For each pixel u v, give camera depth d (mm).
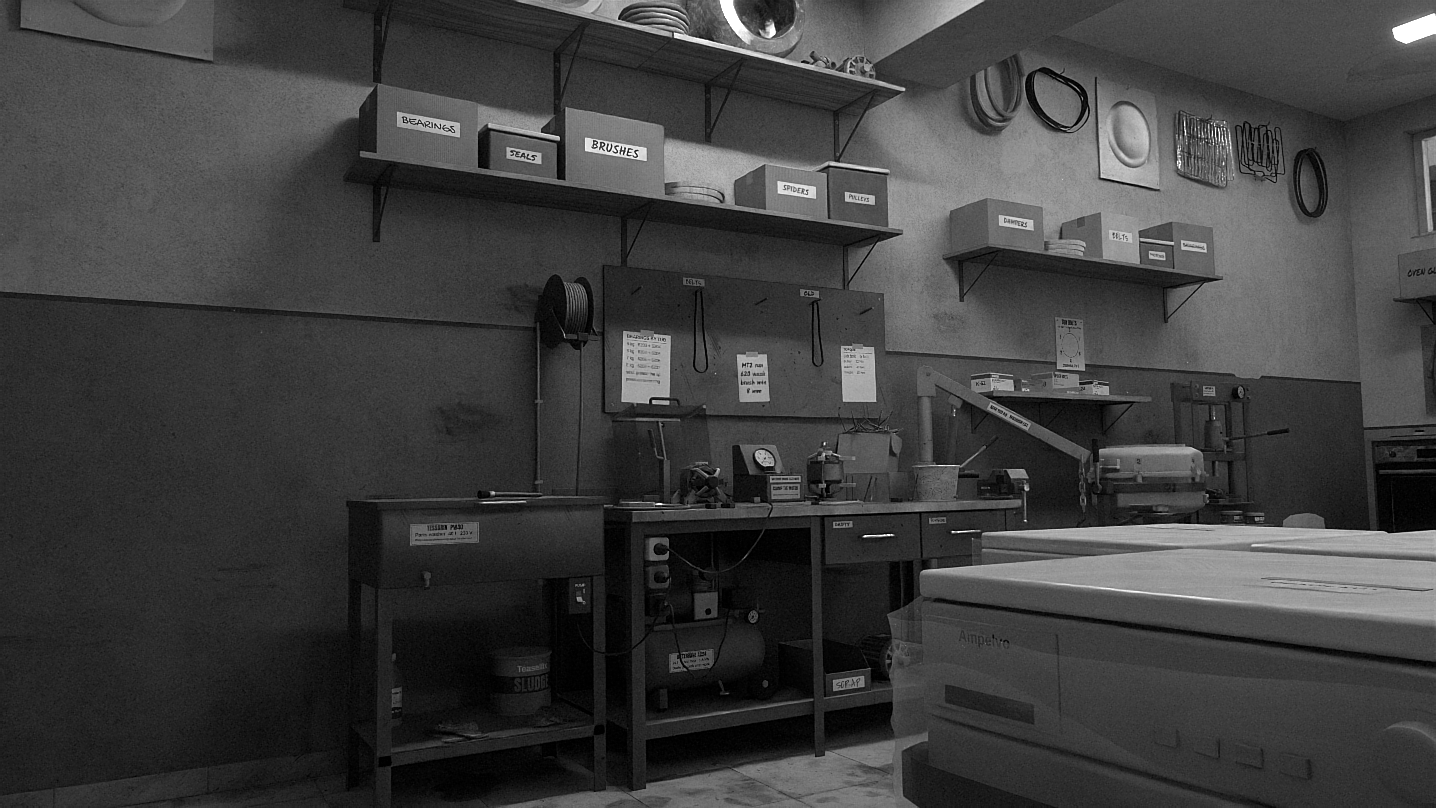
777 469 3663
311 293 3375
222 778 3140
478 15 3565
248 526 3228
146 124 3165
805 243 4419
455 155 3384
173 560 3116
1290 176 6363
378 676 2793
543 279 3793
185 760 3093
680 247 4101
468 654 3551
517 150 3490
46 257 3006
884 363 4574
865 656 3826
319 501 3340
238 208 3281
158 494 3108
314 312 3375
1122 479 4641
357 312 3445
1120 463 4651
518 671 3228
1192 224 5380
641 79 4067
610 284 3914
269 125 3347
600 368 3884
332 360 3393
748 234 4272
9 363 2942
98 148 3094
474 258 3665
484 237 3690
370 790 3131
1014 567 1139
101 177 3093
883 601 4493
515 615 3646
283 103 3374
